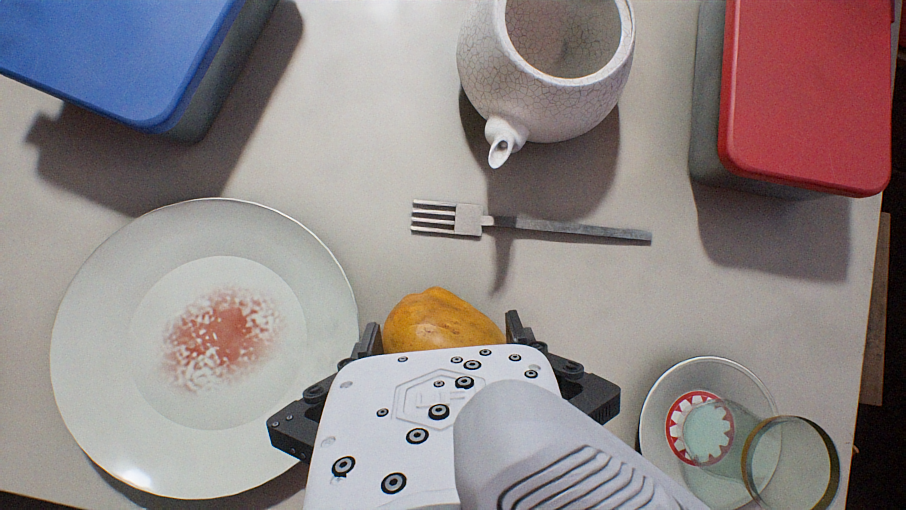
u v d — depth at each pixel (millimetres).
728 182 380
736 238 375
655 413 338
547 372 198
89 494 303
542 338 348
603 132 374
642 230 367
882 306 691
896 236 1229
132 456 295
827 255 382
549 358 242
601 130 374
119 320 311
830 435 363
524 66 289
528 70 285
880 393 673
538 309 350
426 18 370
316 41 358
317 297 324
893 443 1155
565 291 354
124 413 302
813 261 380
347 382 202
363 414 177
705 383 350
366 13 365
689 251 369
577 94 294
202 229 319
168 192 332
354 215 344
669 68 388
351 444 162
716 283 368
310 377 319
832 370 370
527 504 89
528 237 357
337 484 147
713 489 336
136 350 312
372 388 193
